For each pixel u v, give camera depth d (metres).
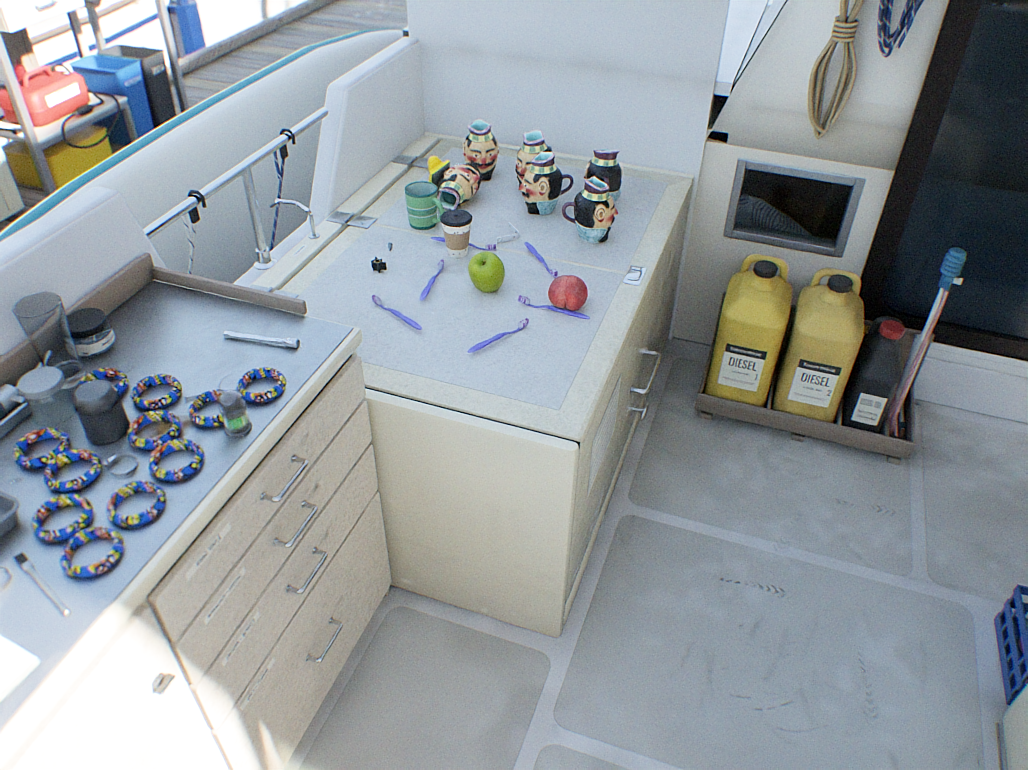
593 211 2.113
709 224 2.661
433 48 2.604
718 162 2.524
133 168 2.206
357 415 1.623
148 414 1.311
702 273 2.779
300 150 2.924
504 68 2.562
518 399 1.684
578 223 2.159
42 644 1.000
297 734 1.693
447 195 2.366
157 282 1.655
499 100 2.634
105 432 1.269
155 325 1.537
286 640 1.546
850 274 2.399
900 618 2.040
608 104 2.515
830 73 2.253
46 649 0.995
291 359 1.459
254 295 1.582
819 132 2.330
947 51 2.080
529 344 1.832
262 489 1.337
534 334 1.862
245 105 2.591
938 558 2.190
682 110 2.445
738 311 2.383
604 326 1.892
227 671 1.359
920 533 2.261
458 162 2.586
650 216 2.315
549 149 2.368
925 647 1.974
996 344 2.513
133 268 1.596
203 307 1.586
